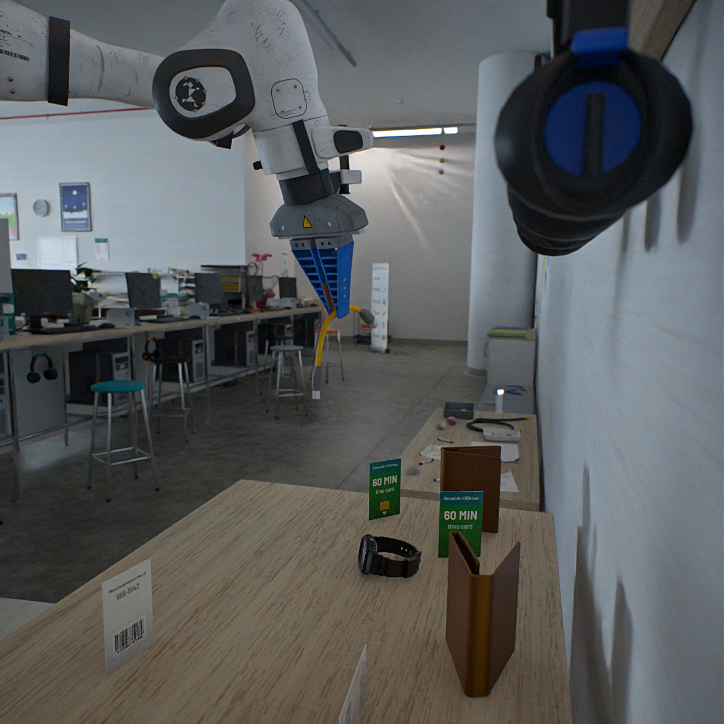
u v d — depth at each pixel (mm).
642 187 246
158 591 676
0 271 4251
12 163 12176
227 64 629
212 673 537
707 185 313
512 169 259
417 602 661
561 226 373
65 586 2587
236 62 633
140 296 4923
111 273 11537
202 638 589
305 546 796
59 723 474
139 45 7784
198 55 633
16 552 2898
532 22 6922
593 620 672
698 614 289
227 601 657
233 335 6324
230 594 672
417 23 6995
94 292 11679
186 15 6874
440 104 10172
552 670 548
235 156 10893
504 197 8070
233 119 658
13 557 2846
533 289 8382
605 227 376
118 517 3339
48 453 4525
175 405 6297
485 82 8091
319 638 592
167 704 497
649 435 424
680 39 393
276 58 636
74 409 4793
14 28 636
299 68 648
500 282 8222
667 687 339
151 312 9168
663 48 429
